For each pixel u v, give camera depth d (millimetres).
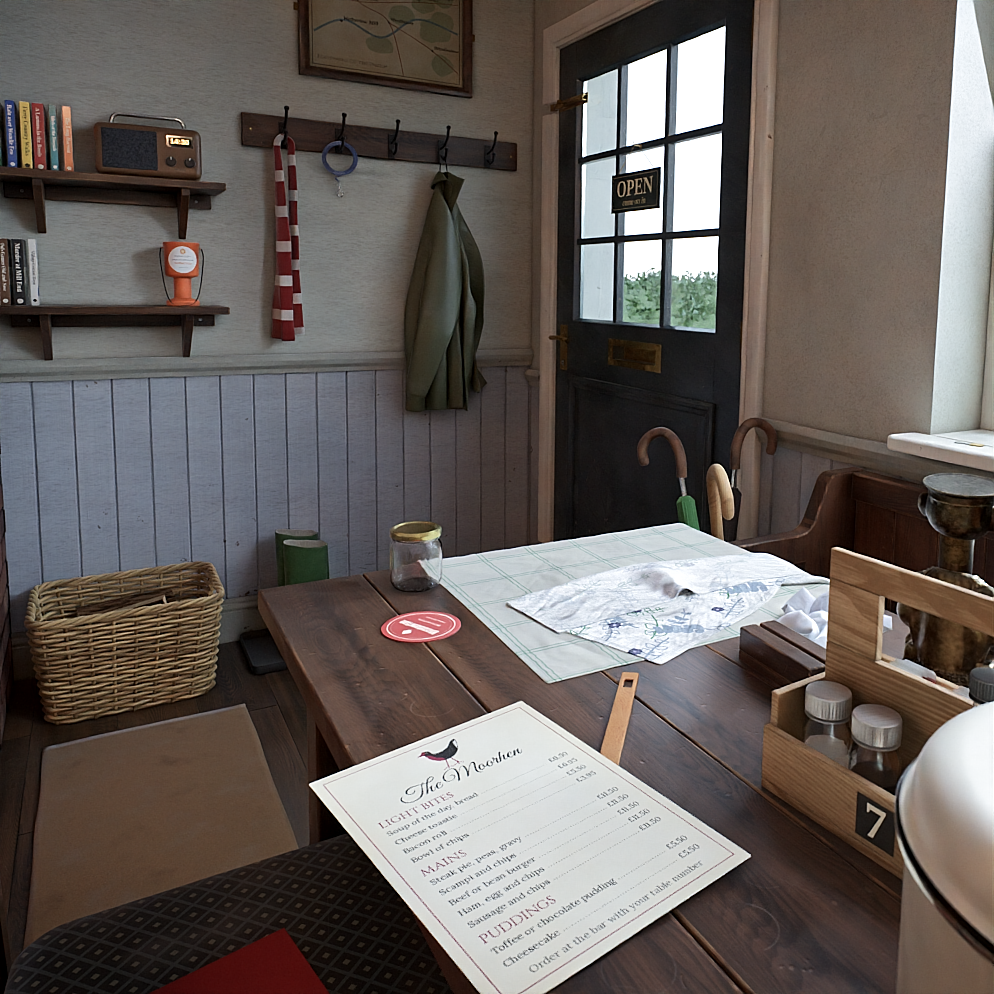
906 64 1670
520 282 3103
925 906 298
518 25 2995
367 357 2818
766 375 2054
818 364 1905
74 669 2151
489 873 600
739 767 744
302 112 2656
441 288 2814
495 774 719
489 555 1305
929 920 295
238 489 2675
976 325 1695
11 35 2260
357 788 701
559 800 682
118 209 2428
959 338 1672
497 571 1239
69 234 2373
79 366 2397
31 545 2405
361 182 2772
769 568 1255
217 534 2657
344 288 2779
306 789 1919
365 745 767
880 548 1711
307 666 923
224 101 2539
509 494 3171
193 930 870
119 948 845
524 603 1107
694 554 1337
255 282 2637
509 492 3170
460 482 3064
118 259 2441
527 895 579
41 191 2205
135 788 1901
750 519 2094
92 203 2394
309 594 1135
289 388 2723
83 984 803
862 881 603
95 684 2190
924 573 858
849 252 1814
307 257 2709
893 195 1710
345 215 2756
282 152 2638
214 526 2650
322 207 2717
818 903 581
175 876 1624
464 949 533
